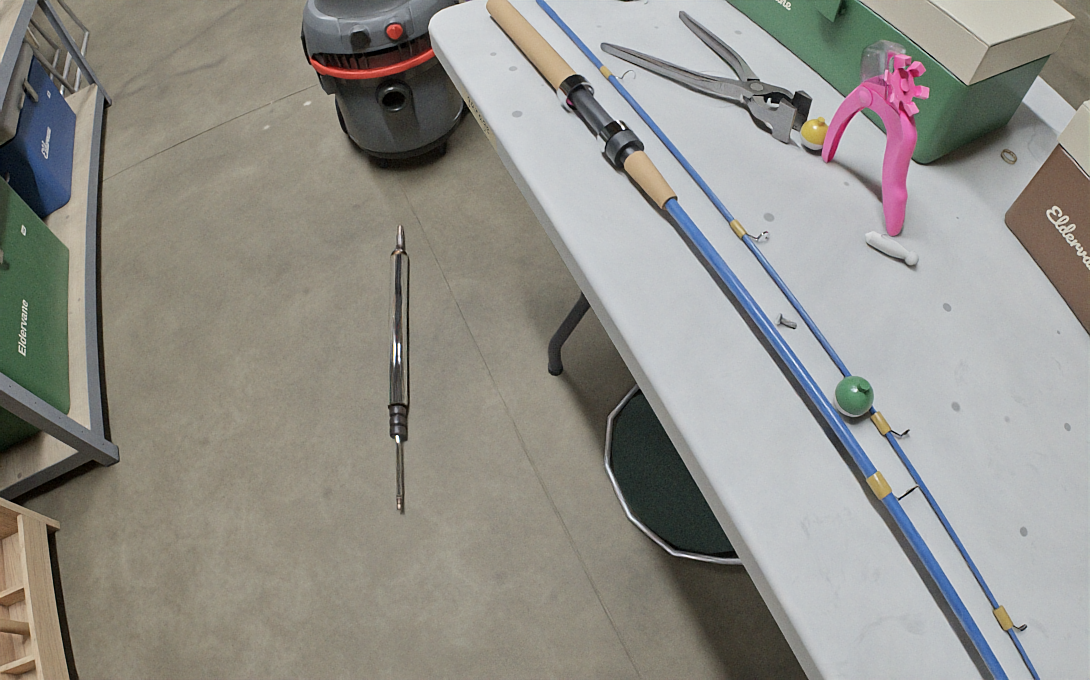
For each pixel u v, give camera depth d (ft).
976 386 1.526
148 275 4.774
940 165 1.930
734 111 2.038
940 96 1.693
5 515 3.241
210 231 4.977
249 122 5.659
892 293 1.673
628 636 3.441
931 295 1.669
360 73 4.061
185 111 5.835
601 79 2.122
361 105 4.435
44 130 4.605
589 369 4.280
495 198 5.033
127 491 3.858
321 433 4.078
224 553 3.670
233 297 4.632
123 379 4.292
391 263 4.592
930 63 1.664
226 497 3.854
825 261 1.727
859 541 1.345
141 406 4.180
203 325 4.513
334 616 3.498
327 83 4.313
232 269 4.766
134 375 4.308
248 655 3.361
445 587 3.594
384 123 4.588
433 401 4.183
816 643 1.241
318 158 5.344
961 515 1.359
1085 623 1.196
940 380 1.538
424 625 3.482
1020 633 1.206
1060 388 1.513
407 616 3.507
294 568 3.636
